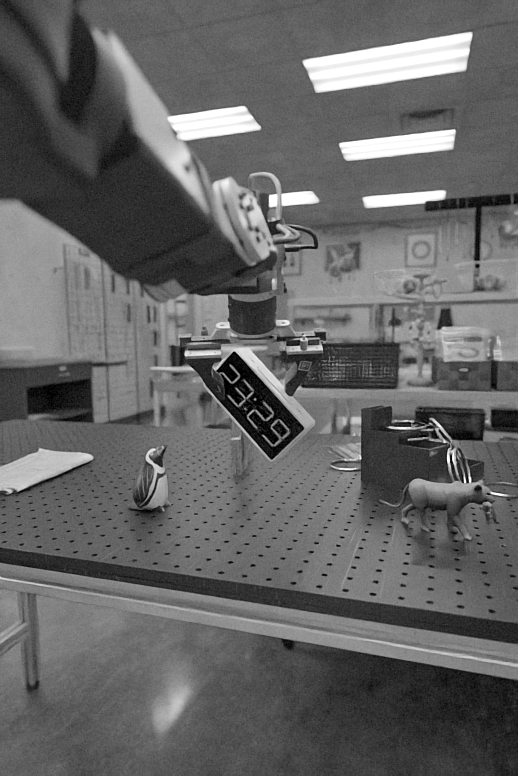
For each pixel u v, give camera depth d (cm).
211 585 52.3
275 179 56.7
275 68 398.8
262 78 414.1
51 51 15.6
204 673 164.8
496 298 196.1
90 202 23.8
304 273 1012.1
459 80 422.5
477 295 197.9
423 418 267.3
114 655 174.8
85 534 64.2
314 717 145.3
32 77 14.9
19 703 152.6
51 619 197.6
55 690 158.0
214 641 181.9
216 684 159.5
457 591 48.8
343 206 840.9
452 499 60.7
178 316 1098.0
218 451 108.3
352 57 385.6
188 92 435.5
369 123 507.1
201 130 519.6
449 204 225.0
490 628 44.1
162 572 53.9
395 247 958.9
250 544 60.4
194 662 170.4
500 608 45.7
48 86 15.9
